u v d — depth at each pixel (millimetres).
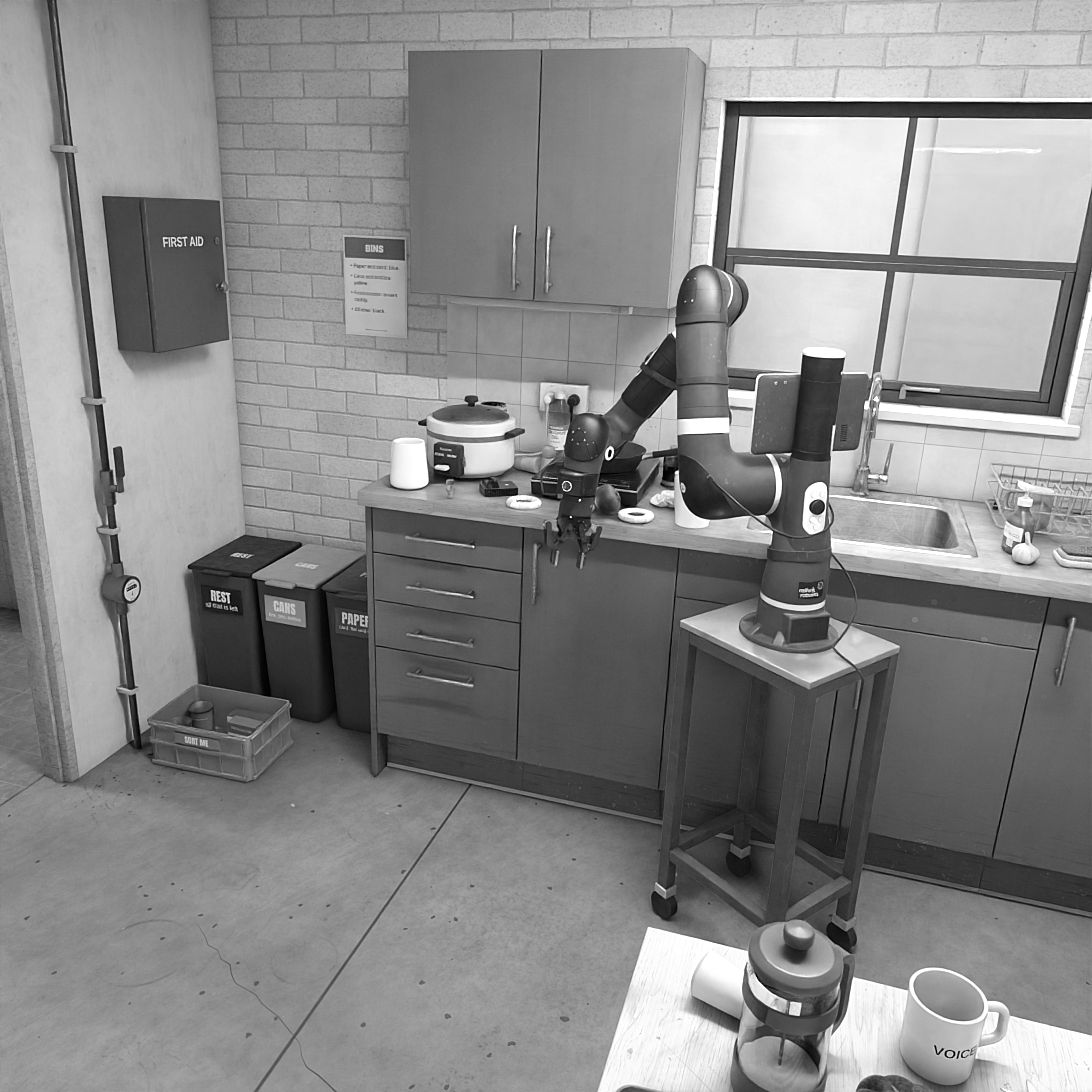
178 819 2677
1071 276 2560
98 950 2202
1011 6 2339
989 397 2728
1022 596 2185
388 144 2913
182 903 2359
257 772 2882
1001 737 2296
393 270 3025
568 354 2930
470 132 2528
